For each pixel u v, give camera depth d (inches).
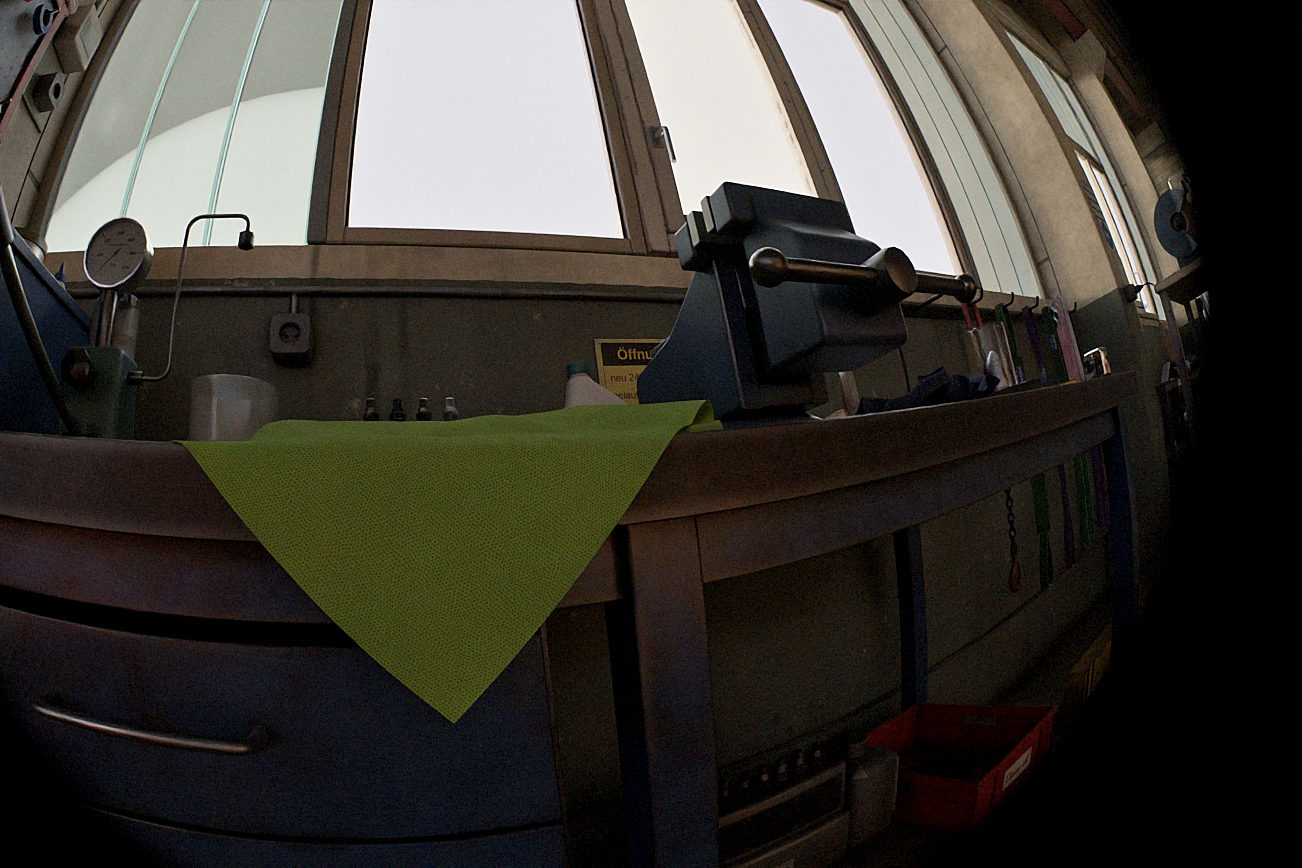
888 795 23.55
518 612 10.30
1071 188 73.41
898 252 12.82
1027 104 80.34
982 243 78.72
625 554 13.59
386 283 44.09
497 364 44.37
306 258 42.93
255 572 11.42
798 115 69.38
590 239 53.81
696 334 18.93
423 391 42.12
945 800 21.19
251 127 49.62
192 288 38.76
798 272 12.03
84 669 8.52
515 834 10.03
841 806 23.61
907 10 105.33
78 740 7.66
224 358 38.61
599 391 38.59
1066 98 150.11
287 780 9.21
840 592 45.58
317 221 46.92
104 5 45.18
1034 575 54.18
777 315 15.08
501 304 46.11
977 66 91.00
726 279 17.88
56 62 37.42
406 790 9.89
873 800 23.26
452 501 10.94
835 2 90.12
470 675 9.59
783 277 11.79
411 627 9.74
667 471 12.77
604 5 66.52
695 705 12.46
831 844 21.94
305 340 38.73
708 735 12.22
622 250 54.37
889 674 43.94
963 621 48.40
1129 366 62.32
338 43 54.03
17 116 33.11
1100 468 63.14
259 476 10.02
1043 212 80.95
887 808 23.18
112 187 43.52
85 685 8.37
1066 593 55.58
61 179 41.96
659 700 12.31
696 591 13.55
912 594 42.06
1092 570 59.44
